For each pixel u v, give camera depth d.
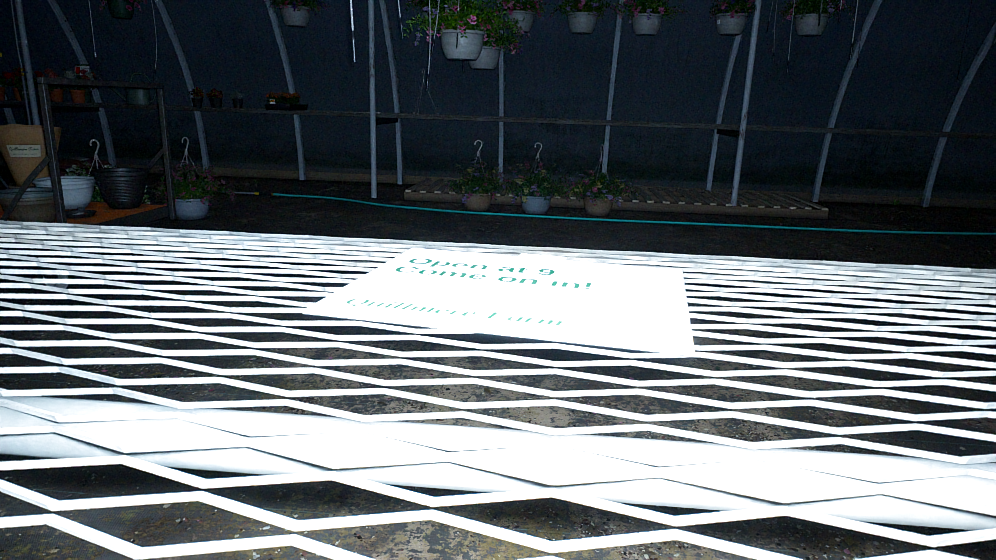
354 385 2.373
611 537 0.255
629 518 1.659
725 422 2.184
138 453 0.344
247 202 6.279
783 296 3.693
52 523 0.253
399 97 7.540
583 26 6.136
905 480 0.316
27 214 3.103
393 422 0.350
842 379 0.414
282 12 6.353
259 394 2.277
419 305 0.516
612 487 0.325
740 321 0.521
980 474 0.313
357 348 0.444
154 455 0.344
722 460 0.318
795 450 0.335
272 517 0.257
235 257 0.676
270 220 5.421
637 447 0.332
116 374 2.399
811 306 0.567
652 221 5.852
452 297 0.539
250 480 0.284
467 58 4.260
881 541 1.602
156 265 0.630
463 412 0.354
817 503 0.318
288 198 6.602
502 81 7.256
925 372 0.427
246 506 0.267
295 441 0.338
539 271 0.632
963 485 0.314
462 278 0.598
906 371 0.432
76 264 3.117
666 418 0.355
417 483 0.338
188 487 1.729
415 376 2.467
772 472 0.321
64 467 1.801
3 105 7.552
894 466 0.322
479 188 6.096
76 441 0.346
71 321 0.469
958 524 0.317
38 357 0.410
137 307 3.146
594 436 0.342
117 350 2.620
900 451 0.330
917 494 0.290
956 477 0.316
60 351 2.592
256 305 3.233
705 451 0.330
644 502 0.331
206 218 5.417
